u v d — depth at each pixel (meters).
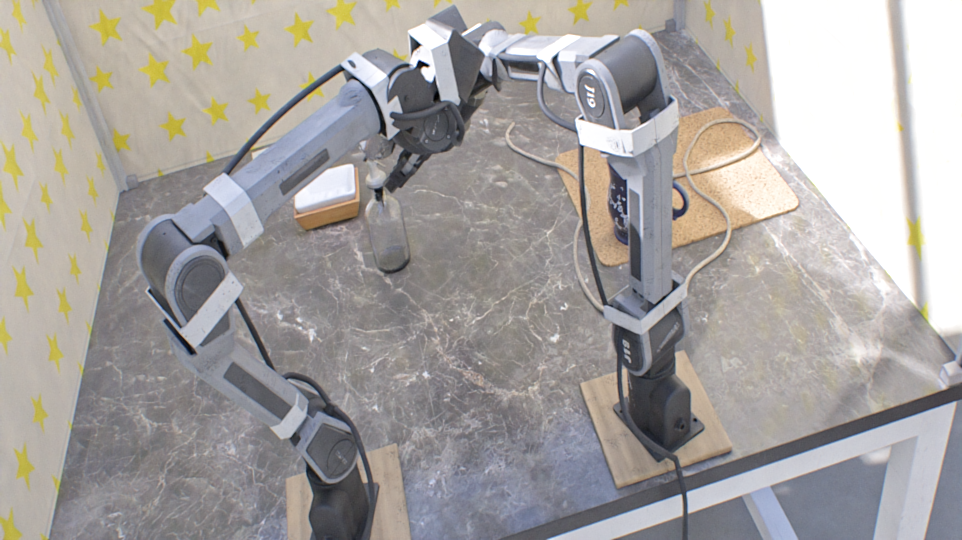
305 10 1.690
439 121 0.982
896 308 1.219
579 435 1.152
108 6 1.605
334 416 1.022
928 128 1.107
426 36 0.953
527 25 1.810
